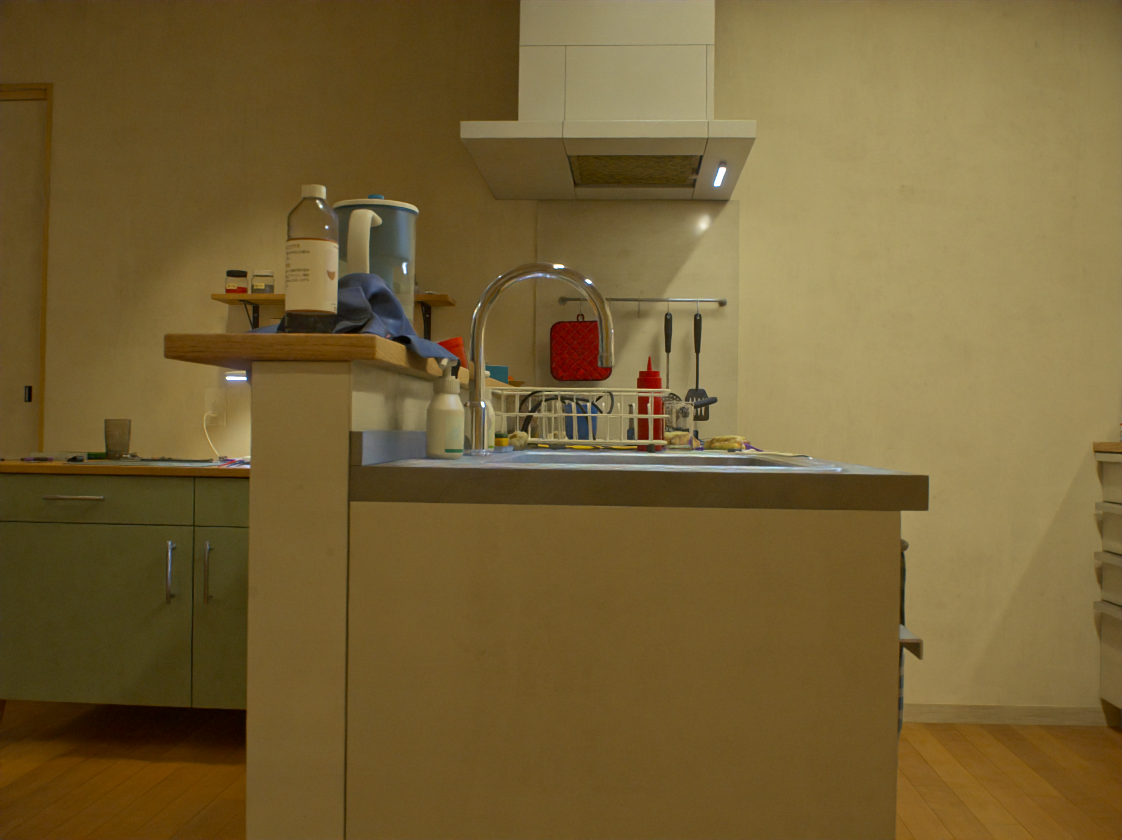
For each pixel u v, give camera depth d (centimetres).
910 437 343.9
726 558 124.0
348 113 356.5
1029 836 244.5
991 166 343.5
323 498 126.9
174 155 360.0
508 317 352.3
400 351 139.1
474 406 169.2
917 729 334.3
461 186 353.9
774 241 347.4
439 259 354.0
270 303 352.4
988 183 343.5
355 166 356.1
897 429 344.2
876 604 122.8
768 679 123.5
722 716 123.7
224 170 358.8
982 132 343.8
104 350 360.5
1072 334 341.2
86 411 360.6
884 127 345.7
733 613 123.8
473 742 125.4
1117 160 341.1
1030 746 316.2
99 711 340.7
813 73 347.4
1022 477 341.5
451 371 156.0
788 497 123.6
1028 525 341.2
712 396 347.1
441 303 346.5
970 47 344.4
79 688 299.0
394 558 126.3
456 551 125.9
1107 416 340.2
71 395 361.0
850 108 346.5
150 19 361.2
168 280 359.5
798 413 346.2
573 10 284.2
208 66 359.7
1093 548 339.9
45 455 361.3
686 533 124.3
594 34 283.8
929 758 304.2
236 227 358.3
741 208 348.2
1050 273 341.9
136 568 298.4
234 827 244.4
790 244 347.1
